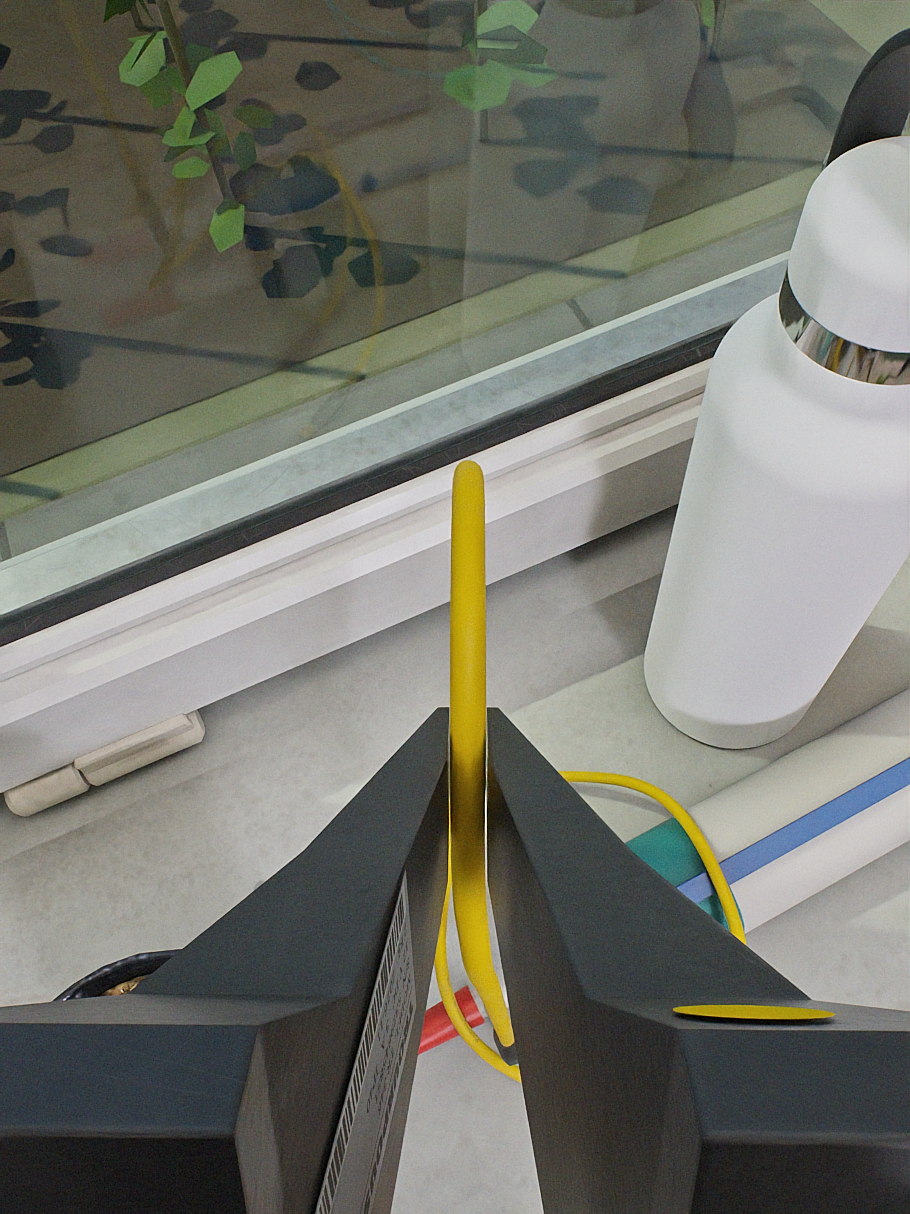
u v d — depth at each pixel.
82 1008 0.059
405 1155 0.347
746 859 0.336
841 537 0.259
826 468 0.240
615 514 0.410
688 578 0.322
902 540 0.267
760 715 0.372
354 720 0.429
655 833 0.357
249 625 0.352
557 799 0.099
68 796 0.403
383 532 0.357
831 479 0.241
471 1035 0.337
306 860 0.088
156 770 0.425
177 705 0.389
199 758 0.426
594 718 0.420
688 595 0.329
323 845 0.091
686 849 0.344
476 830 0.120
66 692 0.340
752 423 0.248
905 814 0.348
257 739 0.428
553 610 0.447
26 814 0.401
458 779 0.117
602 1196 0.069
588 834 0.092
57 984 0.385
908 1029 0.050
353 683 0.437
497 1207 0.337
